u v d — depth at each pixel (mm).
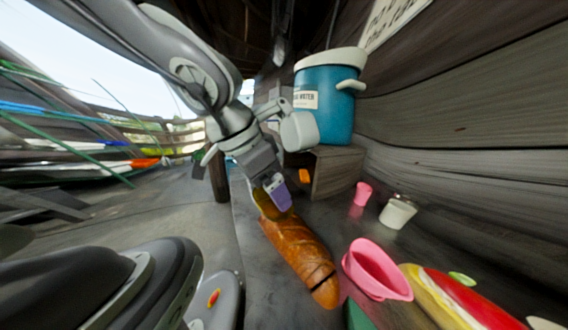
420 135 341
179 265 298
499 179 296
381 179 458
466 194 315
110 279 240
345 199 506
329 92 380
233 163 1962
